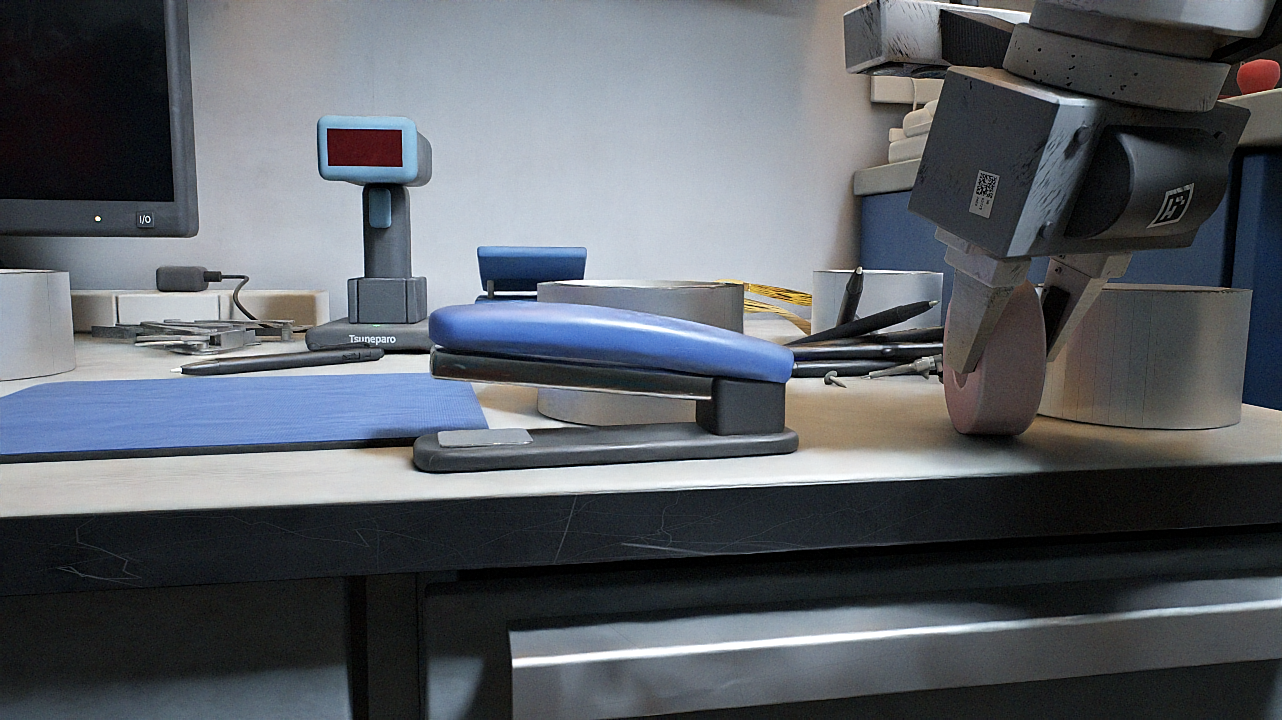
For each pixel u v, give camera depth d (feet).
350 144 2.081
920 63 1.210
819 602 1.145
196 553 0.921
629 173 3.238
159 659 1.013
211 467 1.062
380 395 1.505
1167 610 1.131
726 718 1.154
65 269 2.934
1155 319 1.310
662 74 3.216
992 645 1.085
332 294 3.099
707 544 1.024
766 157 3.325
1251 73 2.395
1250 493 1.155
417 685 1.157
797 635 1.046
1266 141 1.655
